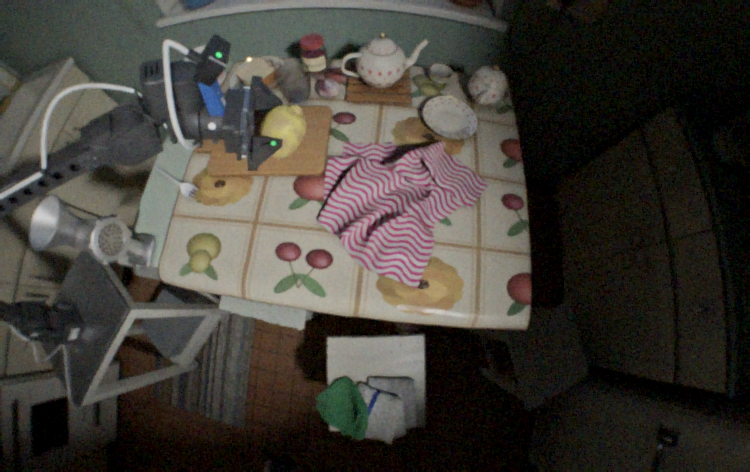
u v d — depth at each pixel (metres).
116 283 0.555
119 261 0.683
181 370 0.950
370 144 0.553
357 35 0.669
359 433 0.647
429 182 0.493
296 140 0.367
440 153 0.541
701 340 0.416
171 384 1.067
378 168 0.518
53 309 0.439
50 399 0.591
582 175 1.043
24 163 0.526
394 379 0.707
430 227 0.476
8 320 0.279
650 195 0.657
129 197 1.115
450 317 0.470
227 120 0.291
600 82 0.617
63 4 0.388
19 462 0.370
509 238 0.508
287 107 0.342
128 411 1.013
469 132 0.550
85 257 0.543
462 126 0.568
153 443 0.979
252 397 1.082
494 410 1.080
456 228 0.512
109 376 0.942
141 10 0.506
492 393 1.102
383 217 0.512
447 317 0.470
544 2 0.447
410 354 0.742
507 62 0.669
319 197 0.523
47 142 0.603
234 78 0.592
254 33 0.661
